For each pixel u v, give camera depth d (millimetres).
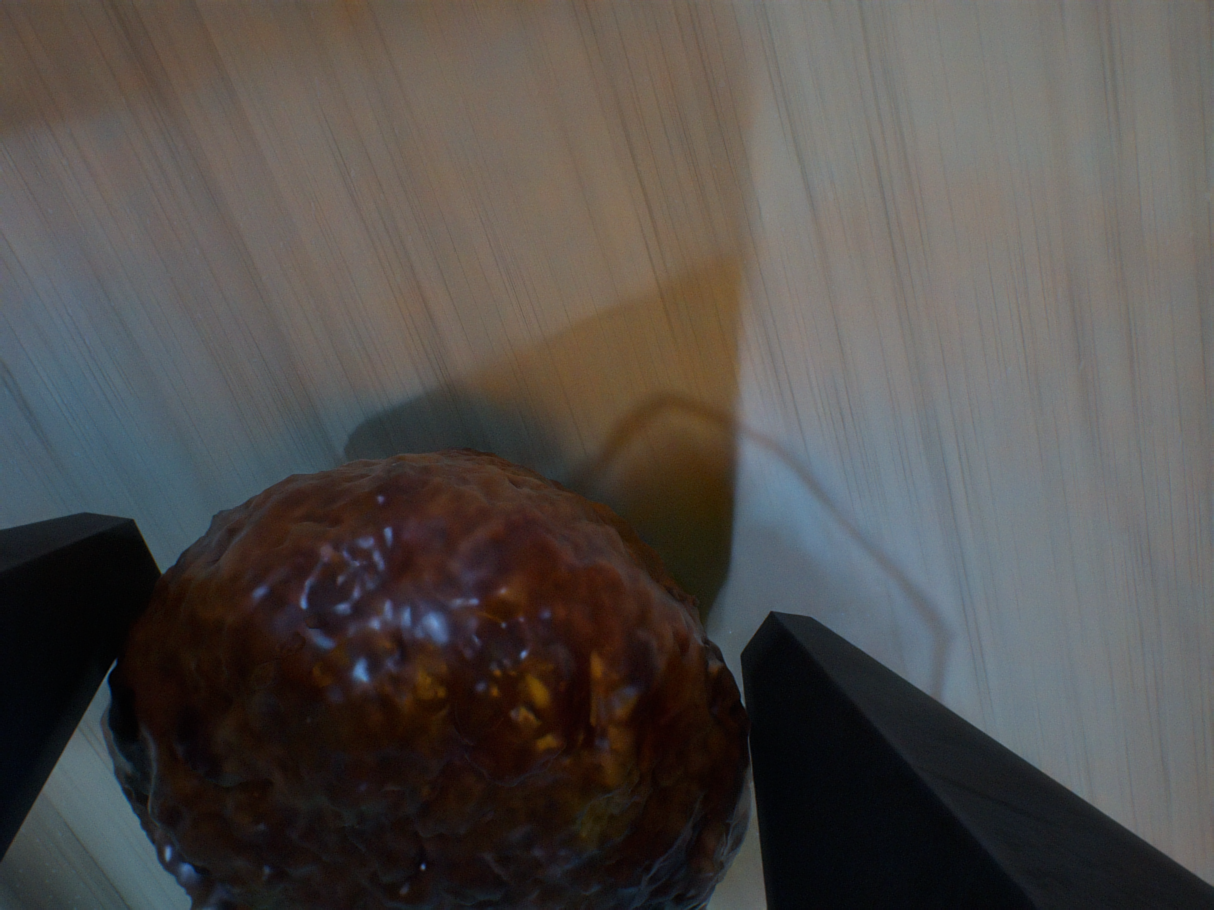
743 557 100
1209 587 100
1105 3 77
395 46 81
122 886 127
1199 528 97
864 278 88
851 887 56
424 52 81
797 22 79
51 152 86
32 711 64
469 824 61
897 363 91
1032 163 83
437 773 59
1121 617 102
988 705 108
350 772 58
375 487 62
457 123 83
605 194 86
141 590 79
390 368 94
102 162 86
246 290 91
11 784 62
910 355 91
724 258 87
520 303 90
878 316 89
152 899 128
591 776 60
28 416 98
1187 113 80
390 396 95
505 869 62
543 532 61
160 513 102
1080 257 86
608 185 85
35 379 96
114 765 73
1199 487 95
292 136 85
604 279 89
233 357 94
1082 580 100
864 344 90
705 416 94
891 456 95
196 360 94
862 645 105
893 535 99
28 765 64
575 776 60
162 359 94
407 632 57
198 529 103
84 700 72
